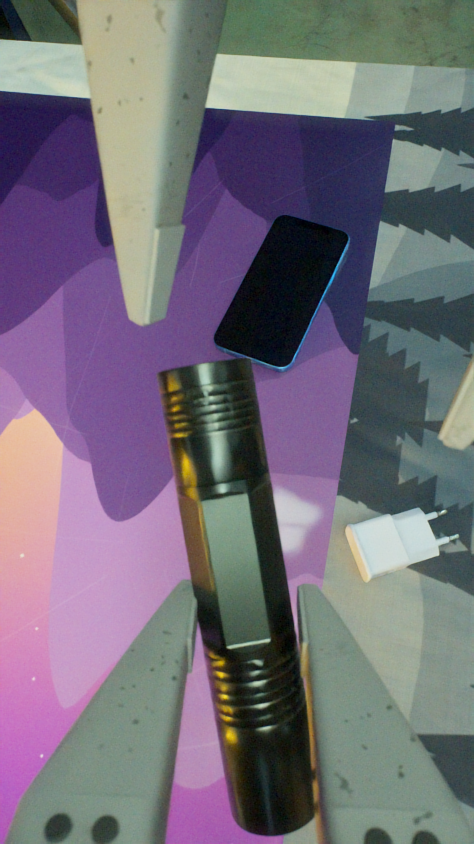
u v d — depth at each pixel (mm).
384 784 110
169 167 126
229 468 148
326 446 464
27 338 528
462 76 604
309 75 625
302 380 488
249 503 149
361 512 442
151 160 123
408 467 452
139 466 472
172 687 131
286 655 154
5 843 101
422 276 517
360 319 505
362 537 413
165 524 451
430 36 1762
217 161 590
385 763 114
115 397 497
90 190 590
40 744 401
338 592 422
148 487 464
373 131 586
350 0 1855
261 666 150
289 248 529
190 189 579
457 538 420
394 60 1738
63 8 1195
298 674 157
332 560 431
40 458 482
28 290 549
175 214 136
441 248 527
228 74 637
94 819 103
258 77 631
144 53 115
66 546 452
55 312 537
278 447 467
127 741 117
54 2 1188
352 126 591
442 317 500
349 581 424
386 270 523
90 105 636
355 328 502
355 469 455
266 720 151
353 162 573
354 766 113
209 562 150
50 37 1572
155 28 112
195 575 158
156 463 471
